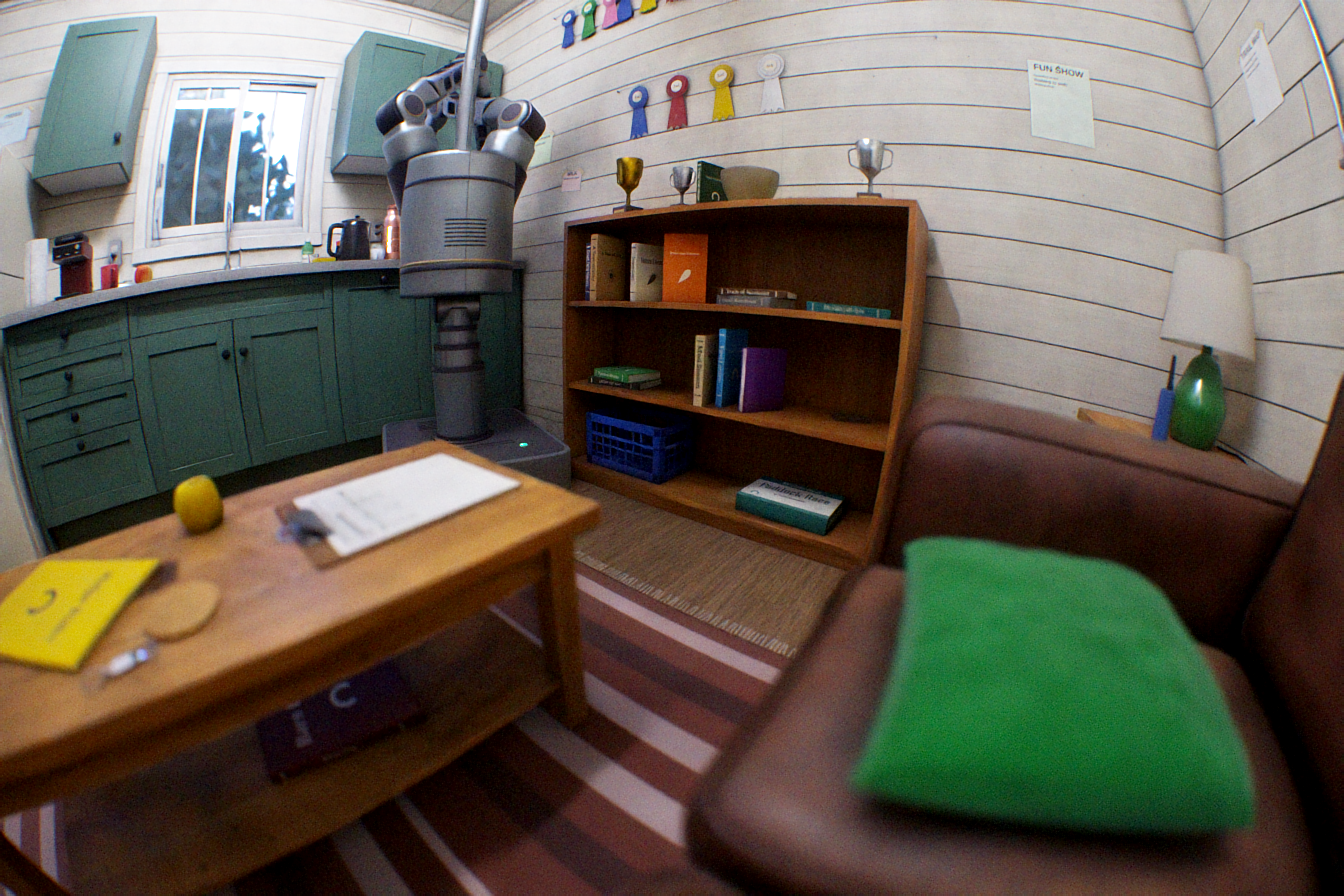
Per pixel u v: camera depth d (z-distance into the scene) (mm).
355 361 1653
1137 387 846
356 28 1472
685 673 854
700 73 1417
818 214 1149
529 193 2104
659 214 1332
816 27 1117
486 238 1135
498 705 597
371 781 420
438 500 579
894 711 234
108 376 798
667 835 512
